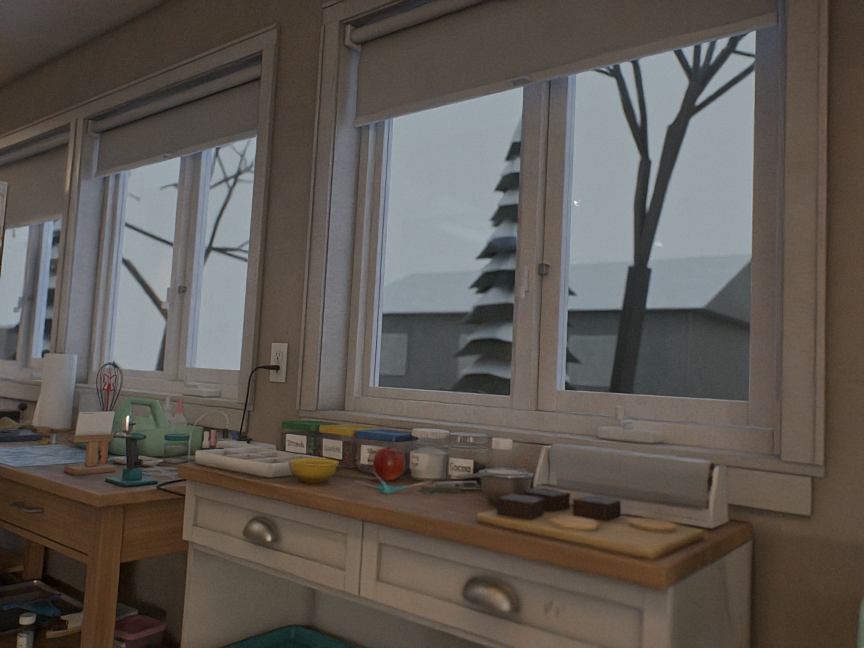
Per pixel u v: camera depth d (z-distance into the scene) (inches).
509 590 41.86
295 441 69.02
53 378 104.07
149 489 62.41
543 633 40.37
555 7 65.70
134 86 107.95
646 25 59.96
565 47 64.65
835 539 46.35
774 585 48.31
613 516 44.50
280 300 83.02
